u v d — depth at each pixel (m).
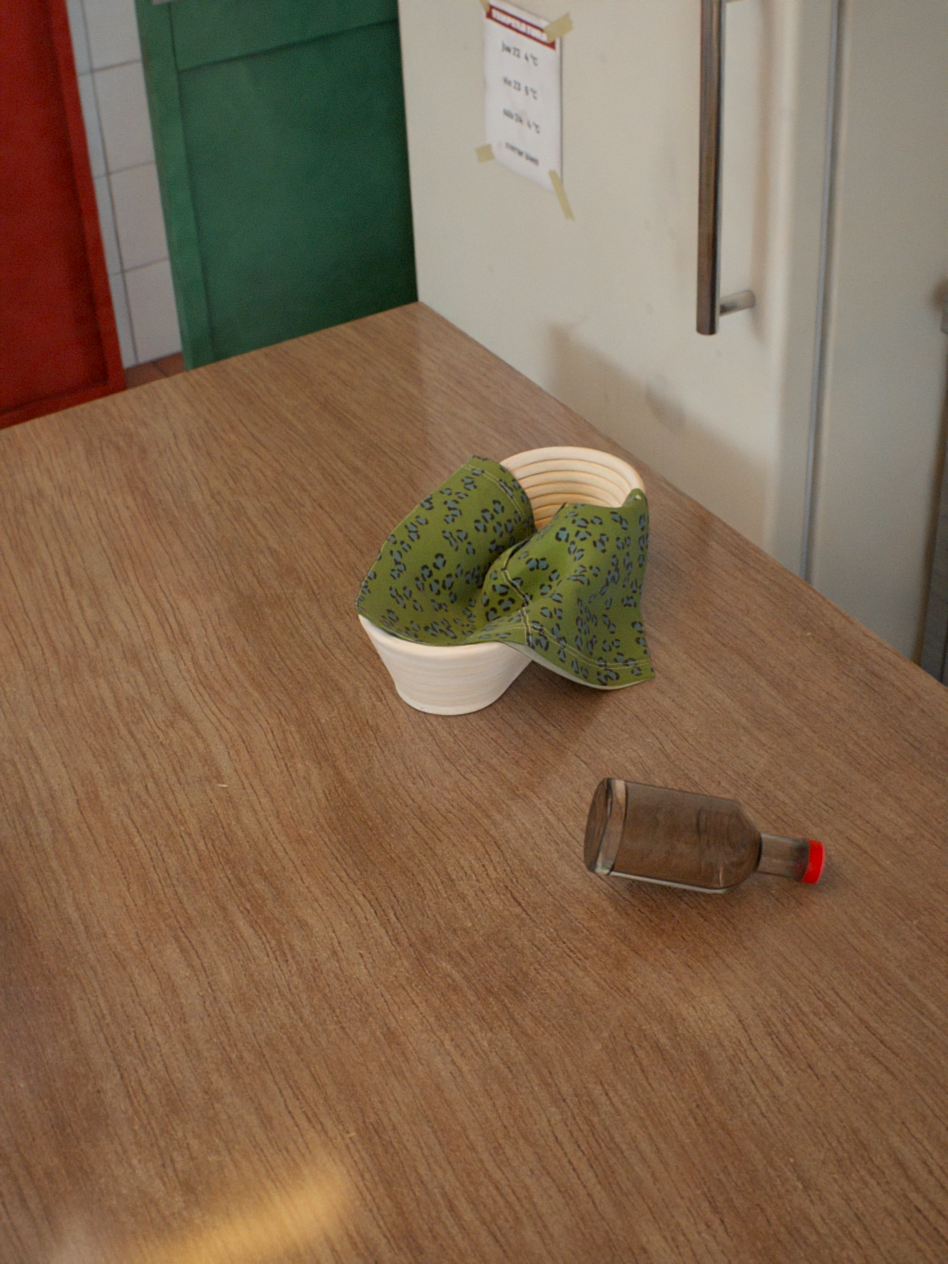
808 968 1.148
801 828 1.255
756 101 1.560
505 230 2.024
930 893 1.197
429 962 1.168
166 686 1.417
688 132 1.663
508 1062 1.097
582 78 1.780
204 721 1.379
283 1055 1.108
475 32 1.923
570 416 1.733
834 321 1.688
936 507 1.916
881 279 1.693
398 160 2.374
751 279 1.663
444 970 1.162
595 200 1.842
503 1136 1.051
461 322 2.196
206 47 2.131
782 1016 1.116
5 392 3.305
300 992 1.151
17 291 3.212
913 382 1.793
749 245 1.647
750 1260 0.972
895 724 1.341
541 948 1.174
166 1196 1.023
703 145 1.550
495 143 1.968
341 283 2.424
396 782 1.313
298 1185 1.027
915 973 1.139
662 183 1.729
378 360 1.844
